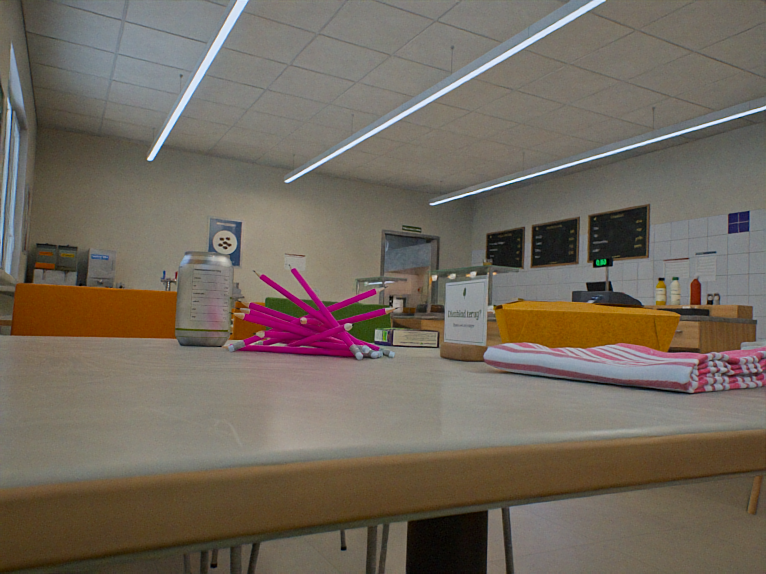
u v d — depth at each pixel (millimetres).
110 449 163
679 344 3605
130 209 7077
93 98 5714
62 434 181
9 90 4379
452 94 5194
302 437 189
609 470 225
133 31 4319
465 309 660
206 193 7500
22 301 1210
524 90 5051
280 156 7397
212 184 7539
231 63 4765
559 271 7740
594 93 5084
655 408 304
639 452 233
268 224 7867
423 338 959
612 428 234
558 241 7774
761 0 3637
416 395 312
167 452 162
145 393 278
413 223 8939
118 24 4229
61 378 328
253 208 7779
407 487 183
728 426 264
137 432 187
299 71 4853
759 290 5541
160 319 1306
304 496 167
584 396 343
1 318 2082
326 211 8269
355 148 6916
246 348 654
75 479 143
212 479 156
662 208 6476
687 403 333
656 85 4869
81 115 6218
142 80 5205
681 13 3787
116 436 180
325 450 175
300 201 8092
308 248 8124
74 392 274
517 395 333
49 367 388
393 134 6348
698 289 3986
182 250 7339
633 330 760
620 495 2879
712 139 6039
